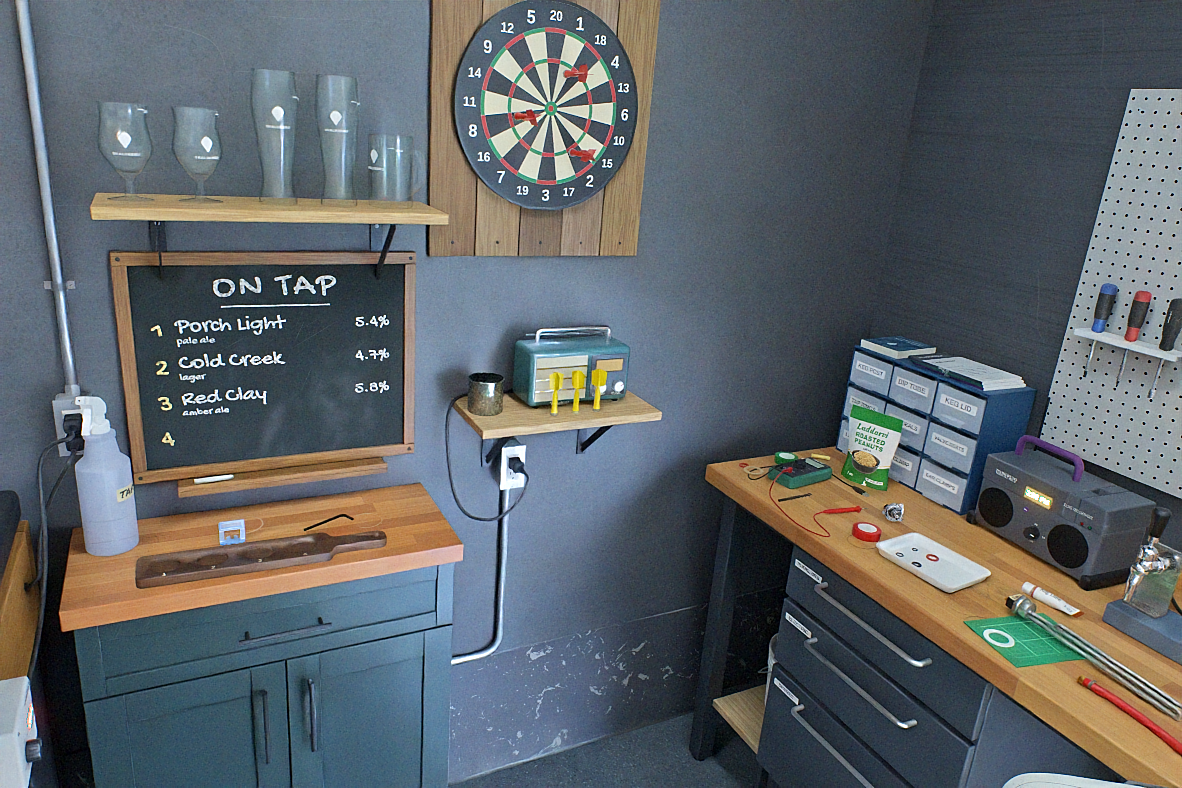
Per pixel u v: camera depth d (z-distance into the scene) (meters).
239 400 1.629
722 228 2.033
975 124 2.028
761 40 1.915
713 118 1.923
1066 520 1.675
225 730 1.541
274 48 1.470
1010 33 1.927
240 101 1.472
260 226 1.553
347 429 1.750
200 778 1.549
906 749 1.607
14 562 1.322
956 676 1.488
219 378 1.599
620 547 2.213
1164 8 1.634
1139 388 1.710
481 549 2.012
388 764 1.739
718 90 1.905
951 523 1.890
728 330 2.144
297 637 1.547
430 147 1.637
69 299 1.450
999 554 1.763
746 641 2.566
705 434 2.222
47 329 1.449
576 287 1.901
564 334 1.884
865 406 2.167
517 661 2.172
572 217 1.824
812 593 1.815
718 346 2.146
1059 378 1.862
